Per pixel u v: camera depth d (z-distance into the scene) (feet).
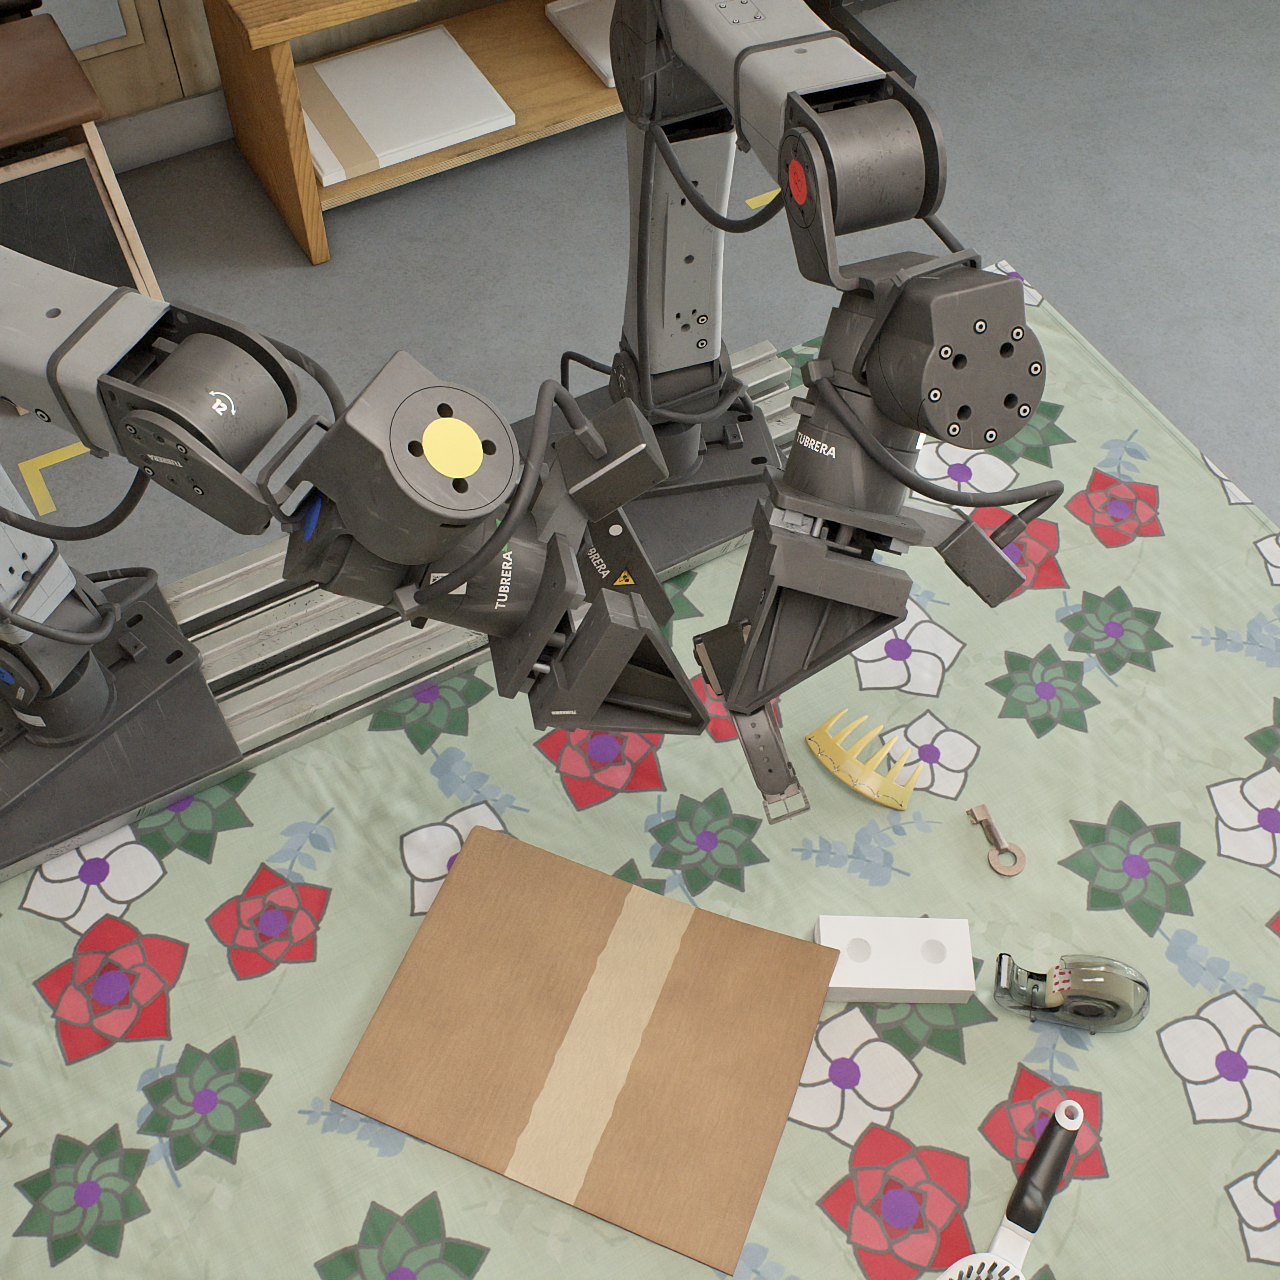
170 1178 3.100
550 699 2.256
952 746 3.723
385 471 1.933
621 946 3.392
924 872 3.528
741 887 3.496
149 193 8.324
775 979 3.306
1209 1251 3.065
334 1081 3.221
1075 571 4.038
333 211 8.275
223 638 3.696
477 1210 3.078
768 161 2.437
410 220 8.247
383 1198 3.087
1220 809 3.640
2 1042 3.252
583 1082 3.217
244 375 2.122
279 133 7.448
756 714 2.437
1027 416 2.168
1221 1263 3.053
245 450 2.134
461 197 8.364
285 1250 3.026
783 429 4.124
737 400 4.155
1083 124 8.851
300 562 2.220
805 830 3.583
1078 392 4.409
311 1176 3.109
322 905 3.448
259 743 3.575
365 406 1.932
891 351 2.196
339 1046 3.264
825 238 2.259
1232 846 3.585
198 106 8.351
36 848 3.346
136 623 3.688
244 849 3.522
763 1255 3.041
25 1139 3.138
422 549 2.049
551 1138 3.149
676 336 3.451
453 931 3.404
